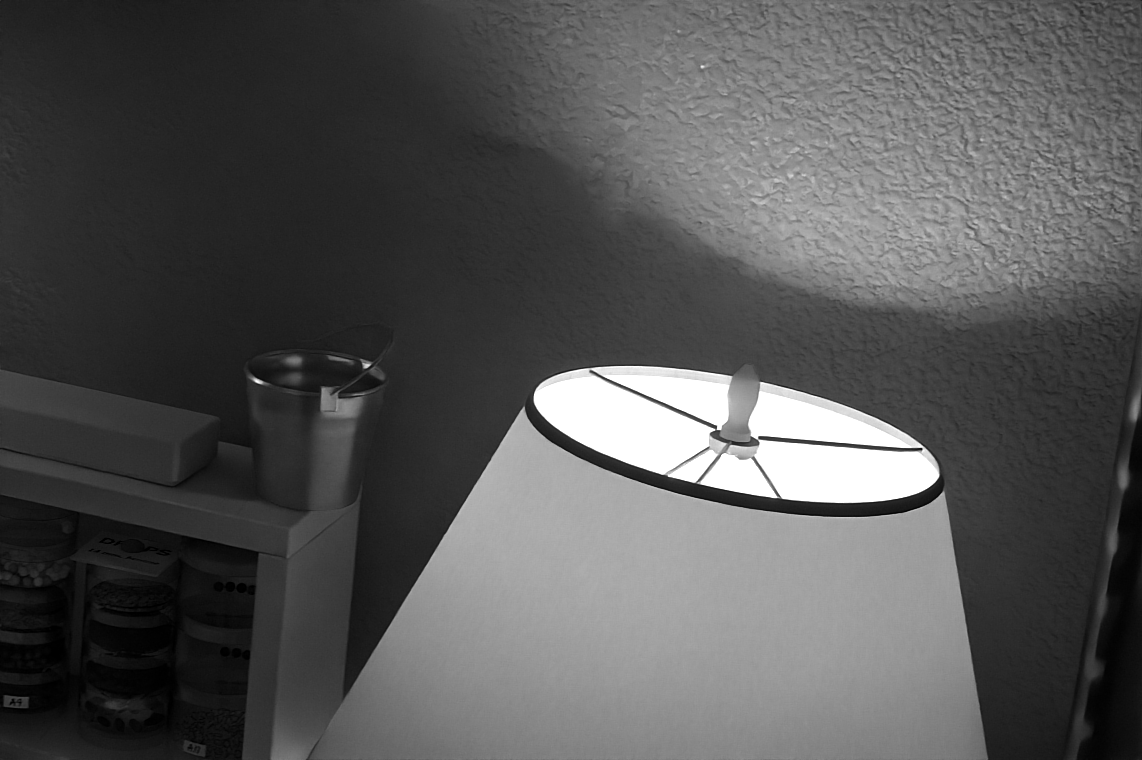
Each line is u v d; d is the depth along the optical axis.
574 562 1.322
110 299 1.684
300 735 1.624
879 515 1.329
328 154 1.618
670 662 1.300
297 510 1.570
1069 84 1.482
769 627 1.303
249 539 1.553
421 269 1.619
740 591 1.302
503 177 1.590
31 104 1.667
